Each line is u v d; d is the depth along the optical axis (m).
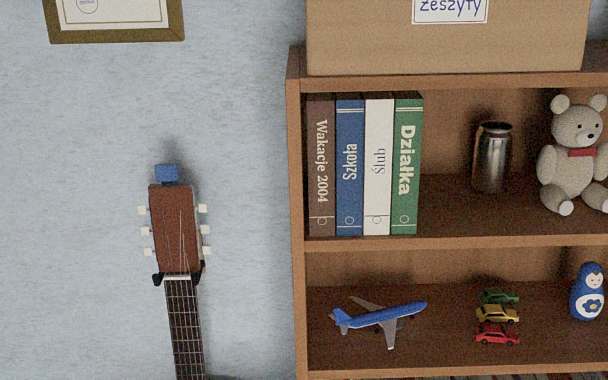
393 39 0.775
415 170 0.855
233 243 1.187
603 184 1.062
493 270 1.213
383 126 0.827
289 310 1.254
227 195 1.145
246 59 1.041
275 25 1.019
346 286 1.217
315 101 0.811
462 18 0.765
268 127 1.092
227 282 1.224
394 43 0.777
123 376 1.317
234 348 1.292
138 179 1.128
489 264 1.207
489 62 0.789
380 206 0.877
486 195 1.026
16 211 1.150
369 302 1.126
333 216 0.882
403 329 1.081
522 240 0.890
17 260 1.193
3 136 1.088
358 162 0.848
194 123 1.086
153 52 1.033
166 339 1.278
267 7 1.007
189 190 1.012
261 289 1.232
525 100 1.070
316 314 1.129
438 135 1.094
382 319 1.069
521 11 0.764
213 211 1.158
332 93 0.847
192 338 1.113
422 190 1.051
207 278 1.219
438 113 1.077
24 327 1.259
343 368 0.986
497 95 1.065
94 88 1.056
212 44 1.030
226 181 1.133
